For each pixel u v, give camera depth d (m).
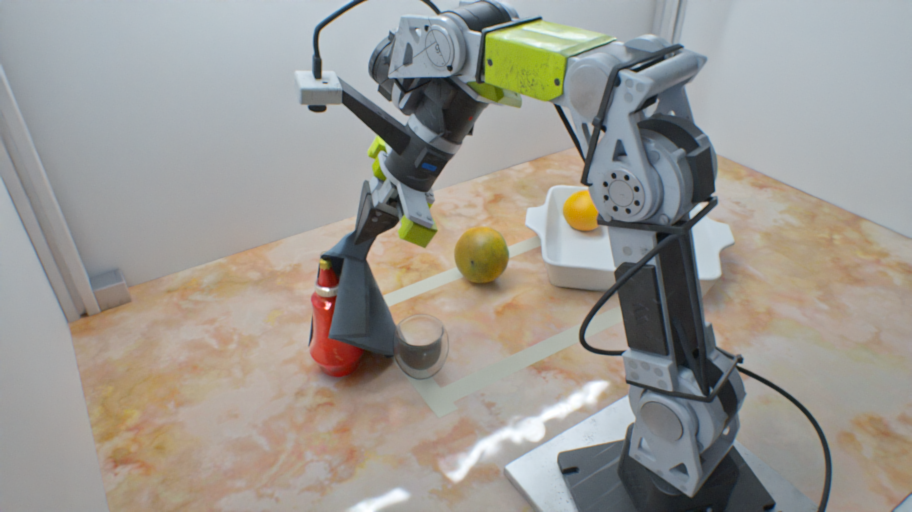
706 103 1.226
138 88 0.778
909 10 0.896
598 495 0.592
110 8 0.722
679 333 0.487
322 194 0.998
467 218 1.045
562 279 0.876
